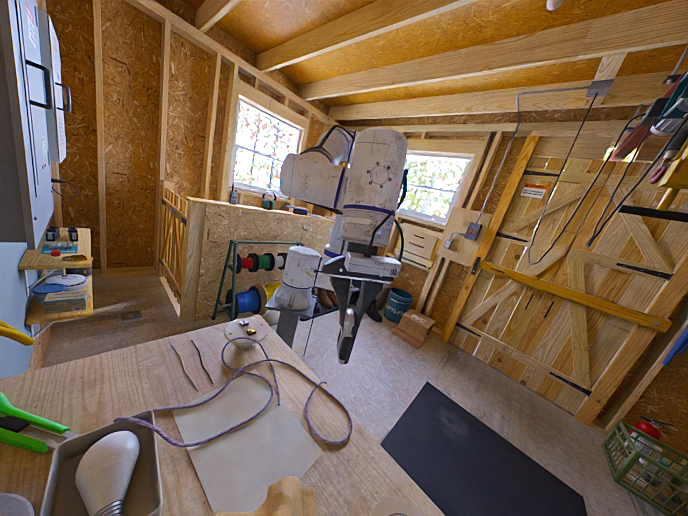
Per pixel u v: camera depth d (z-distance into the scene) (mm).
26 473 290
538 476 1333
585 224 1869
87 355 1346
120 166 2040
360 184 366
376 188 359
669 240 1603
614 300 1776
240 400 451
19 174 411
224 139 2498
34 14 513
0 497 239
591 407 1843
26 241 444
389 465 406
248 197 2996
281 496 301
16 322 743
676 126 947
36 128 481
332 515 324
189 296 1761
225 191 2632
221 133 2514
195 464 339
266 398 469
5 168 404
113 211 2111
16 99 384
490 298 2310
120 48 1810
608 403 1885
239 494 320
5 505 235
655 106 941
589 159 1858
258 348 600
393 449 1265
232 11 1919
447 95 2294
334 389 1560
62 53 1633
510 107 1956
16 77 377
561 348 1986
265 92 2692
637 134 1401
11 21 363
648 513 1299
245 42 2319
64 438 324
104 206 1961
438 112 2357
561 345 1983
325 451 402
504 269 2172
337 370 1738
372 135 357
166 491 305
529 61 1416
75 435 329
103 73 1793
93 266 2147
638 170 1685
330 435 430
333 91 2546
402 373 1894
